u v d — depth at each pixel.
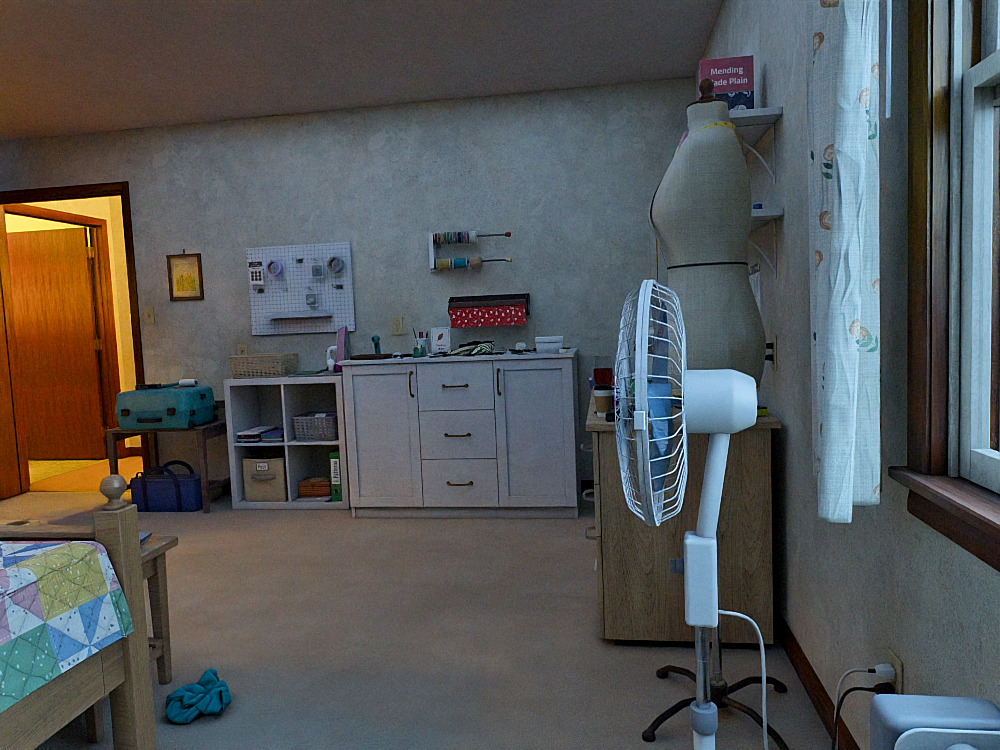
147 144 4.656
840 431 1.147
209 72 3.704
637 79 4.108
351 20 3.144
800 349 2.030
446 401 3.893
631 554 2.313
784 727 1.866
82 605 1.611
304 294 4.552
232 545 3.642
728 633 2.286
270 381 4.265
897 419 1.360
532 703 2.034
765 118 2.187
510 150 4.296
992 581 1.036
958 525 1.105
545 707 2.010
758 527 2.243
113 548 1.711
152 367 4.785
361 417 3.985
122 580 1.714
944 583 1.187
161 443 4.821
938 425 1.216
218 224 4.626
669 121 4.141
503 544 3.471
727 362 1.692
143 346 4.782
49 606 1.529
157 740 1.929
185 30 3.174
